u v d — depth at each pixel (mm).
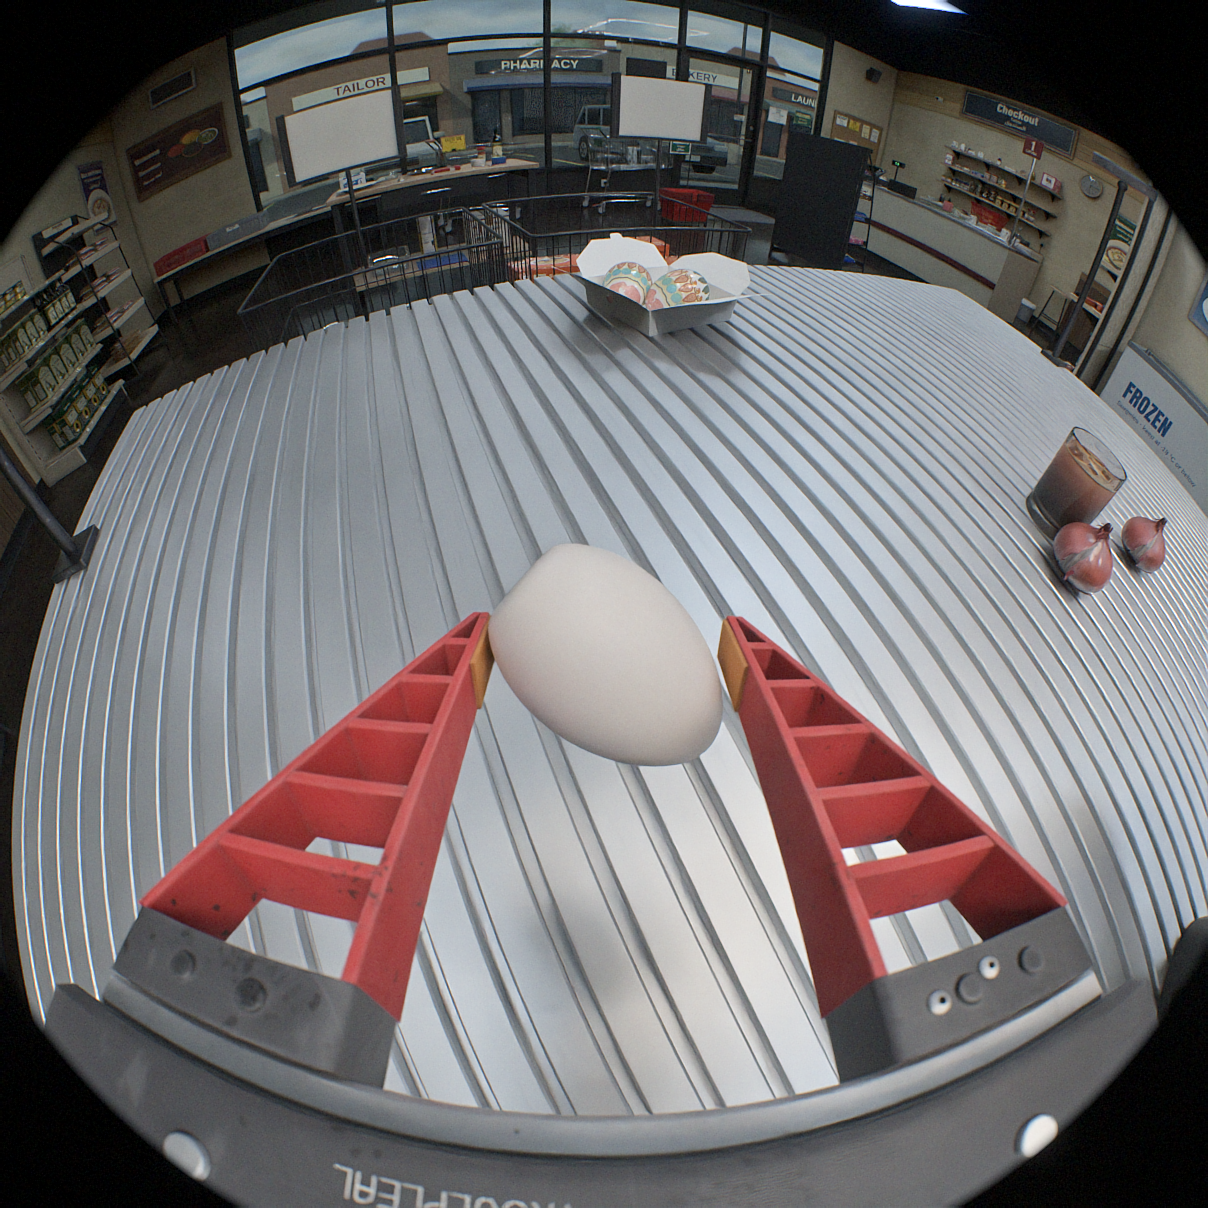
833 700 93
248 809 62
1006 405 539
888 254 3653
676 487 382
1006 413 522
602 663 98
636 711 101
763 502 375
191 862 50
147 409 512
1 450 207
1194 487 1087
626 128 702
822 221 2879
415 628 304
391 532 352
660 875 224
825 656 297
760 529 366
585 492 376
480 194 3956
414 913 63
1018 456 458
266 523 359
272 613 322
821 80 3350
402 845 62
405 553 339
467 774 252
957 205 3882
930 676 288
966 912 60
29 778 210
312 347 557
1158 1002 110
